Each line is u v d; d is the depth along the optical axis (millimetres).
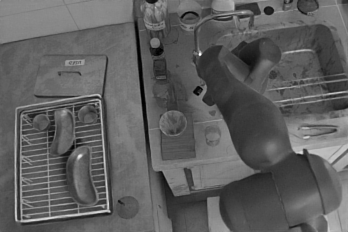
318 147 1312
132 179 1286
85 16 1455
